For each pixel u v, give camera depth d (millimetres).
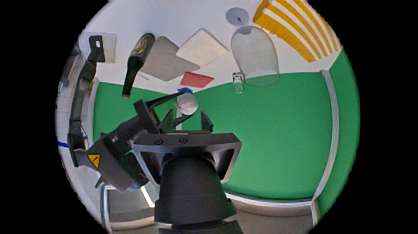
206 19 144
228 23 154
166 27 154
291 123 331
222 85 617
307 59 144
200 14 125
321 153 168
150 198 985
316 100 220
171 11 98
